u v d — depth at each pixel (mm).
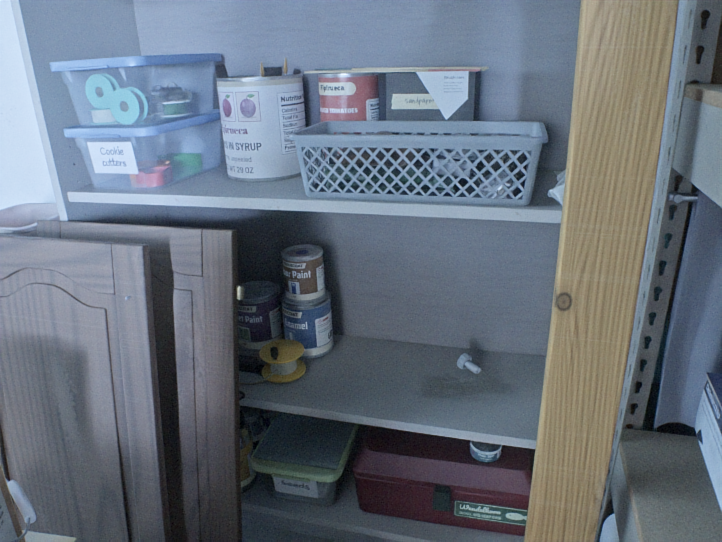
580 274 600
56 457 918
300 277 1084
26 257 843
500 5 896
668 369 725
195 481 950
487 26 914
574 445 666
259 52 1040
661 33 506
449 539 1024
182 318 902
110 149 902
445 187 764
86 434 887
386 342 1199
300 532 1138
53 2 880
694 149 547
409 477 1020
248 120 919
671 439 775
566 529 708
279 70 1015
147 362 817
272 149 941
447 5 919
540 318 1093
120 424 867
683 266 696
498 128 853
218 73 927
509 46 917
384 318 1193
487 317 1125
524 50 913
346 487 1161
